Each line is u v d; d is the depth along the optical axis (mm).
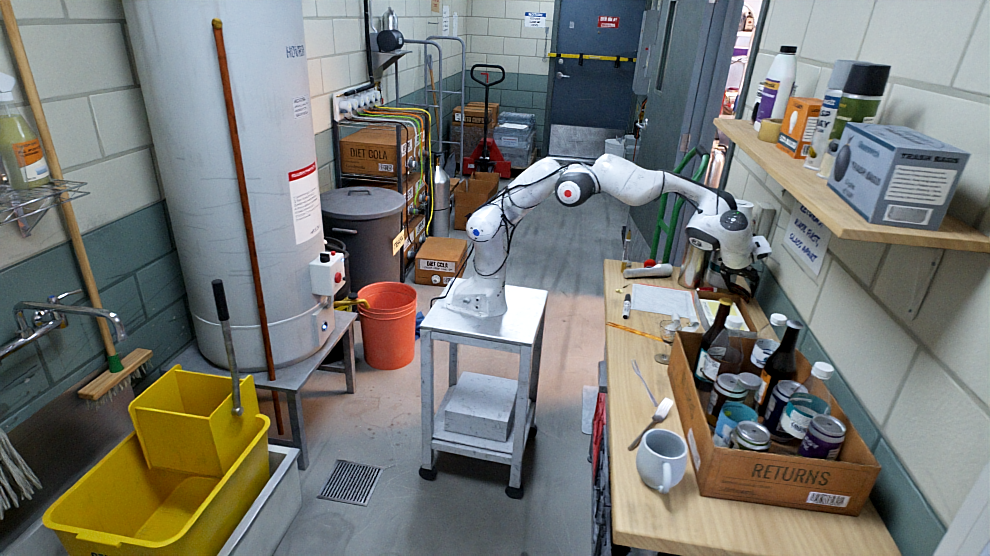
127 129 1834
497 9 6472
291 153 1824
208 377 1781
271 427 2410
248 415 1792
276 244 1887
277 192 1825
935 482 891
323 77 3161
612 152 6354
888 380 1047
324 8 3078
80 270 1720
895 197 834
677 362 1277
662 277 1872
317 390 2653
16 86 1462
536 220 4960
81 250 1642
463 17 6407
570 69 6689
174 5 1511
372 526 1979
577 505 2108
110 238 1817
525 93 6825
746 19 5958
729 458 972
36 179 1412
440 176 4170
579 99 6820
